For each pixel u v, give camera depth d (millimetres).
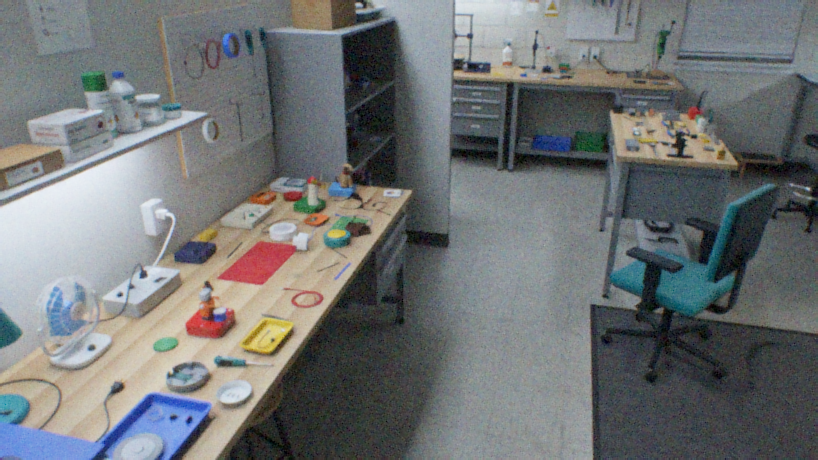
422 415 2638
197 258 2283
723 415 2649
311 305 2026
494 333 3212
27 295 1754
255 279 2187
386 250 2786
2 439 1279
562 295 3574
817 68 5247
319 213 2752
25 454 1241
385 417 2626
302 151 3103
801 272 3849
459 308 3437
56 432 1491
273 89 3006
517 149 5730
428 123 3830
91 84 1760
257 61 2834
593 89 5140
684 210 3268
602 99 5789
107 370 1711
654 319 3174
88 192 1937
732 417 2638
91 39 1883
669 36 5432
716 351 3076
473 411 2662
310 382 2838
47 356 1770
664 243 3818
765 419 2629
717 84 5490
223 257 2349
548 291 3616
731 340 3165
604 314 3387
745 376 2895
